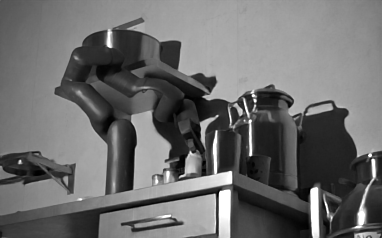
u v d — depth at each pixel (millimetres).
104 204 2522
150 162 3350
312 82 2970
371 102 2795
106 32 3236
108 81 2957
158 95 3139
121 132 2775
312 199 2254
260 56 3155
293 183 2588
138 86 2936
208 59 3318
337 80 2906
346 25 2951
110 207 2518
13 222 2764
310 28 3046
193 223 2325
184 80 3133
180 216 2362
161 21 3554
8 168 3652
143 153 3389
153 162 3340
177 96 2916
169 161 3213
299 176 2637
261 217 2470
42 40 4040
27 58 4073
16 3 4272
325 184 2812
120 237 2483
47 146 3781
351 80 2870
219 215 2269
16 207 3791
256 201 2411
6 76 4138
